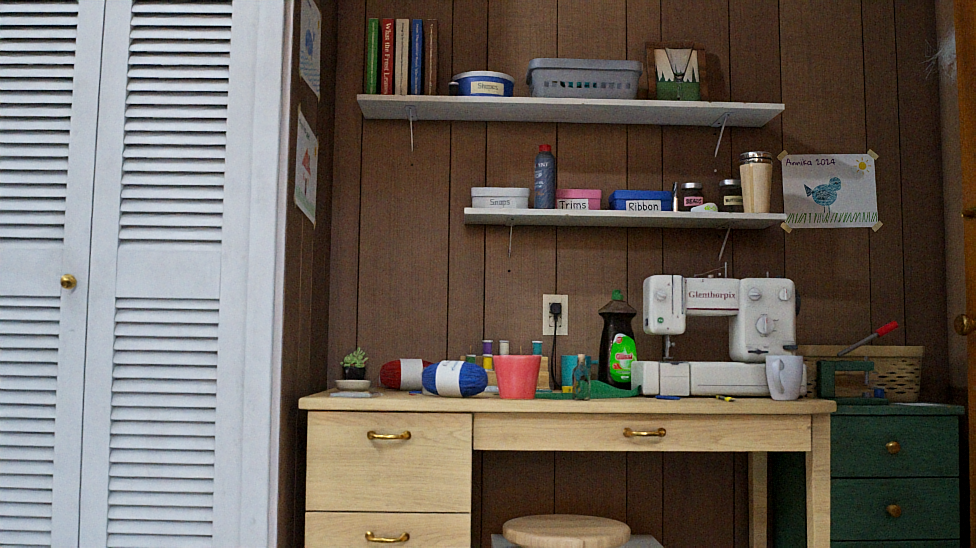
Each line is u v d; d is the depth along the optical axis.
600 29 2.645
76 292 1.940
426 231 2.581
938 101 2.654
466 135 2.608
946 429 2.235
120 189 1.962
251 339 1.900
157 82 1.999
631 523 2.527
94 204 1.957
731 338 2.276
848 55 2.658
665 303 2.202
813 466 2.049
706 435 2.009
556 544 1.935
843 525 2.208
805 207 2.614
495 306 2.568
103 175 1.963
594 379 2.558
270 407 1.889
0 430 1.915
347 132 2.600
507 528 2.037
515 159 2.605
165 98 1.990
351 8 2.631
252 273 1.912
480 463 2.530
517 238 2.586
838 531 2.207
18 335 1.947
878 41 2.664
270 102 1.941
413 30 2.470
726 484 2.542
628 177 2.609
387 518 1.957
